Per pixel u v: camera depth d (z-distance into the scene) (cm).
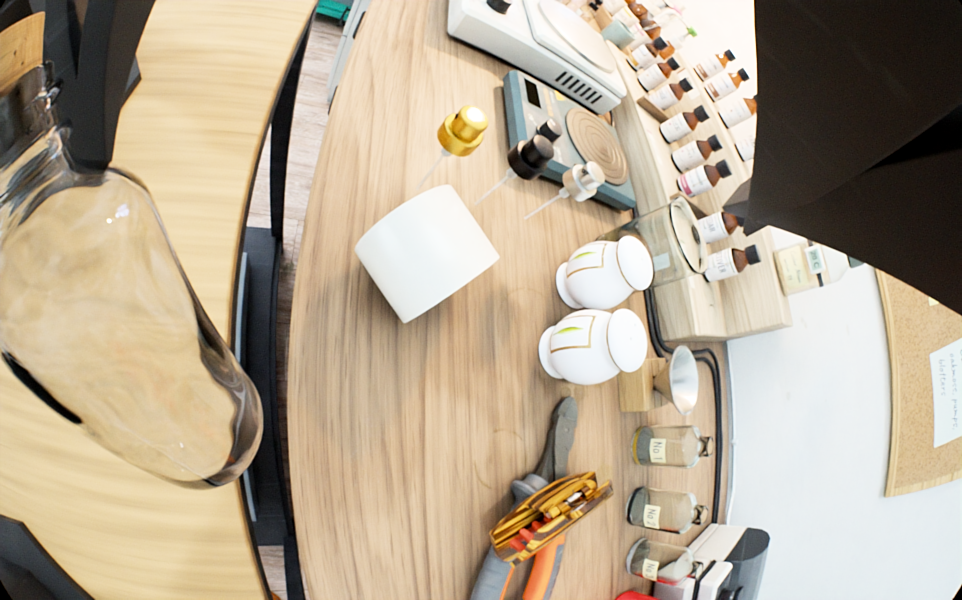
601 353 20.7
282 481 69.4
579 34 34.3
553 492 19.0
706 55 51.3
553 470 22.4
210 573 11.0
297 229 100.9
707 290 36.7
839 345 31.2
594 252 24.8
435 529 17.8
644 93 45.3
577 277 25.4
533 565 19.6
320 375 17.0
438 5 31.2
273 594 63.3
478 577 17.0
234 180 18.1
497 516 20.3
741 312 36.9
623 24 45.8
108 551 6.9
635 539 27.0
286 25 22.1
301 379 16.4
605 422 28.0
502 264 25.8
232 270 17.3
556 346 23.1
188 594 9.3
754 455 40.5
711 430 40.5
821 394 32.7
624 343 19.8
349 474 16.3
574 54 32.3
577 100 39.3
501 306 24.8
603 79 35.4
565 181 21.9
